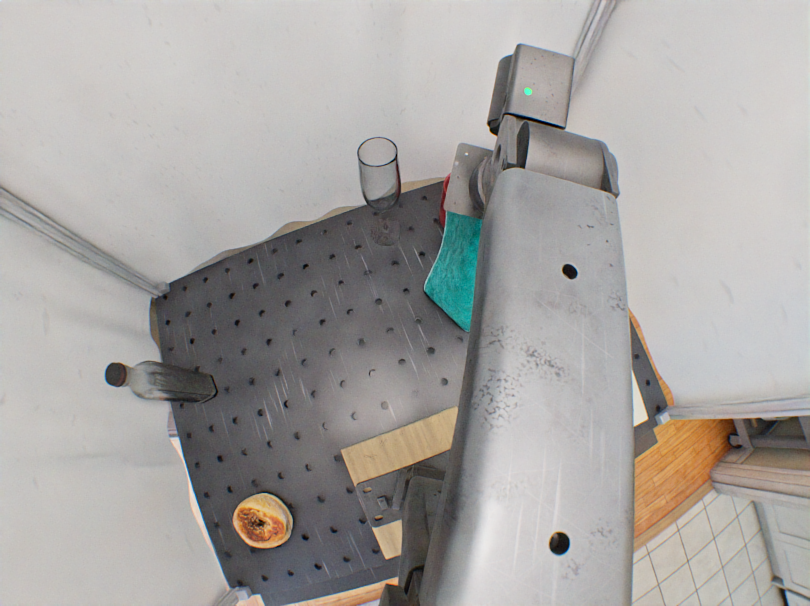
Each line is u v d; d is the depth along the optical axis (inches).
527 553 2.77
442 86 17.30
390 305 22.37
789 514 34.49
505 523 2.97
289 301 22.68
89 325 14.82
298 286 22.79
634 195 18.24
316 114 16.08
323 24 11.35
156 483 15.32
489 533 2.91
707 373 16.34
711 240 13.71
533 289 4.43
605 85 16.51
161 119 11.89
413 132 20.51
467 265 18.66
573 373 3.91
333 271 23.14
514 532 2.91
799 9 5.64
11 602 5.16
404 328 21.89
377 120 17.99
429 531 7.91
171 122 12.27
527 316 4.26
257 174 18.61
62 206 12.37
